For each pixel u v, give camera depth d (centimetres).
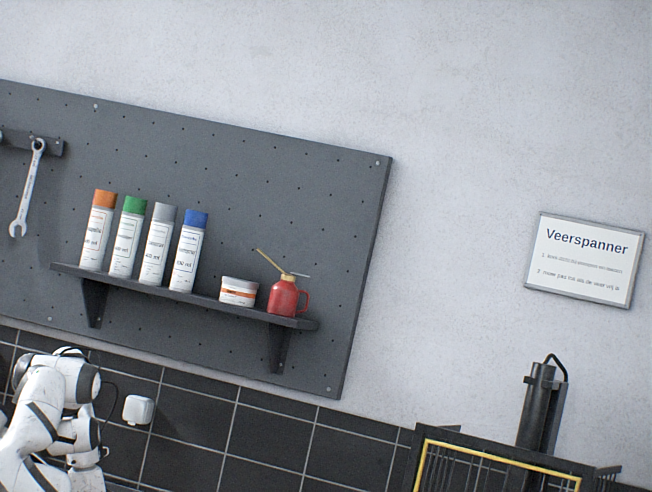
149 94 575.7
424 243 540.9
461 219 537.4
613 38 525.1
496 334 531.5
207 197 563.1
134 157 572.7
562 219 525.4
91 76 583.3
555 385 507.9
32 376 476.2
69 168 580.4
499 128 535.2
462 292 535.9
